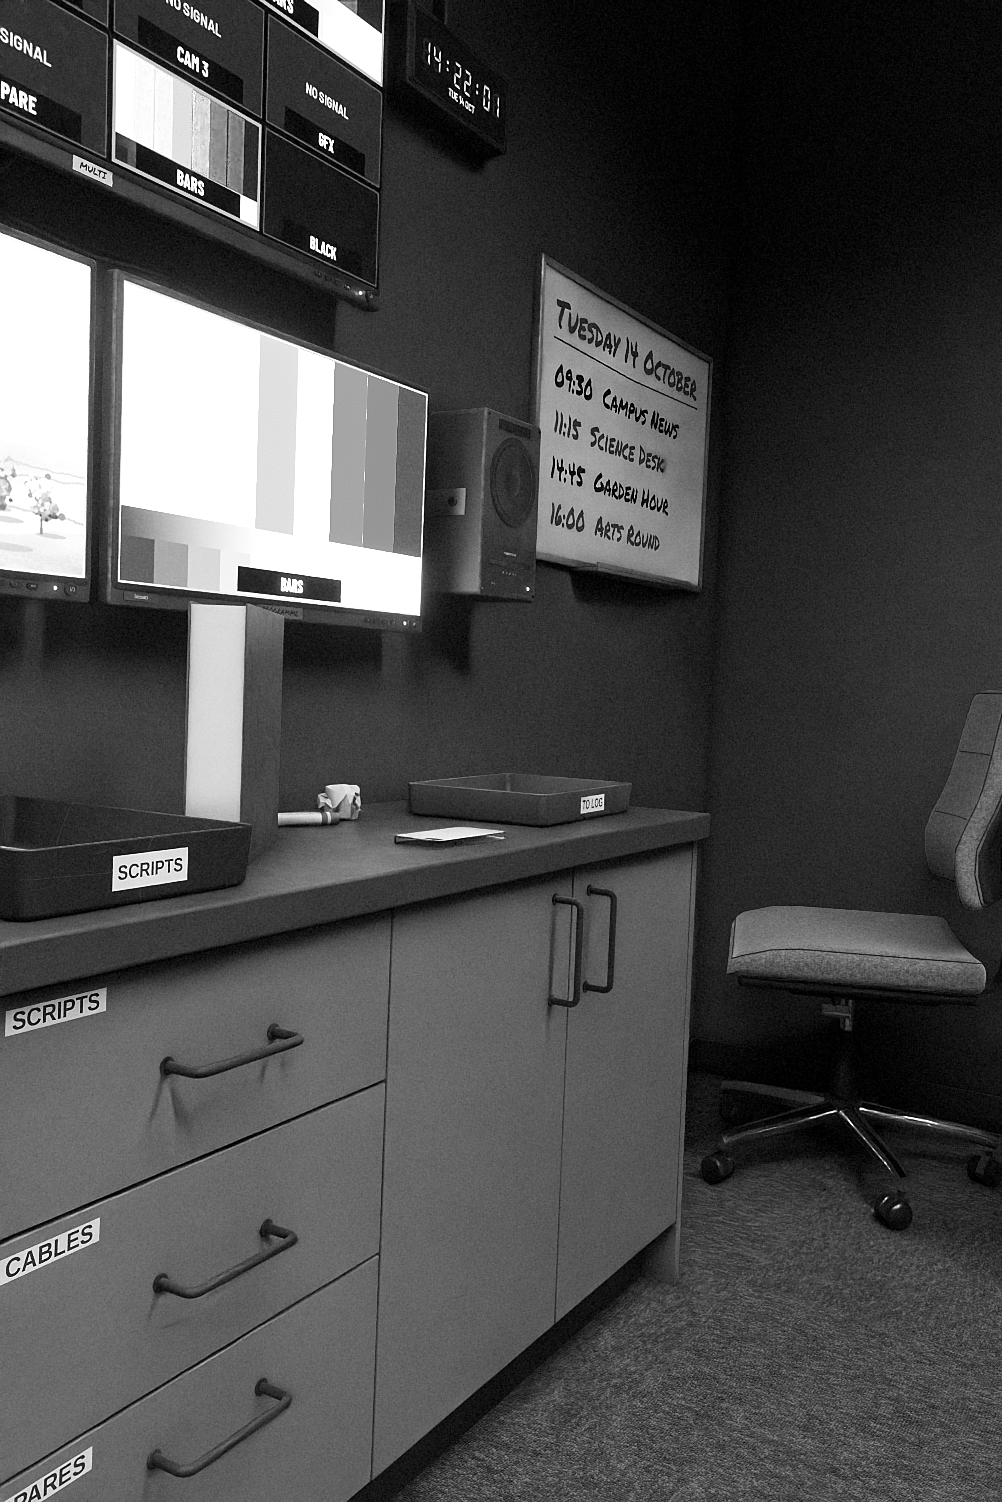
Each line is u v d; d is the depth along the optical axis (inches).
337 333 71.22
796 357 116.16
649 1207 74.70
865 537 113.24
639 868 70.79
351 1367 50.41
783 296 116.68
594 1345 71.09
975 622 108.57
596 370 96.65
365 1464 51.63
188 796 47.49
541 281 88.64
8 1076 35.72
